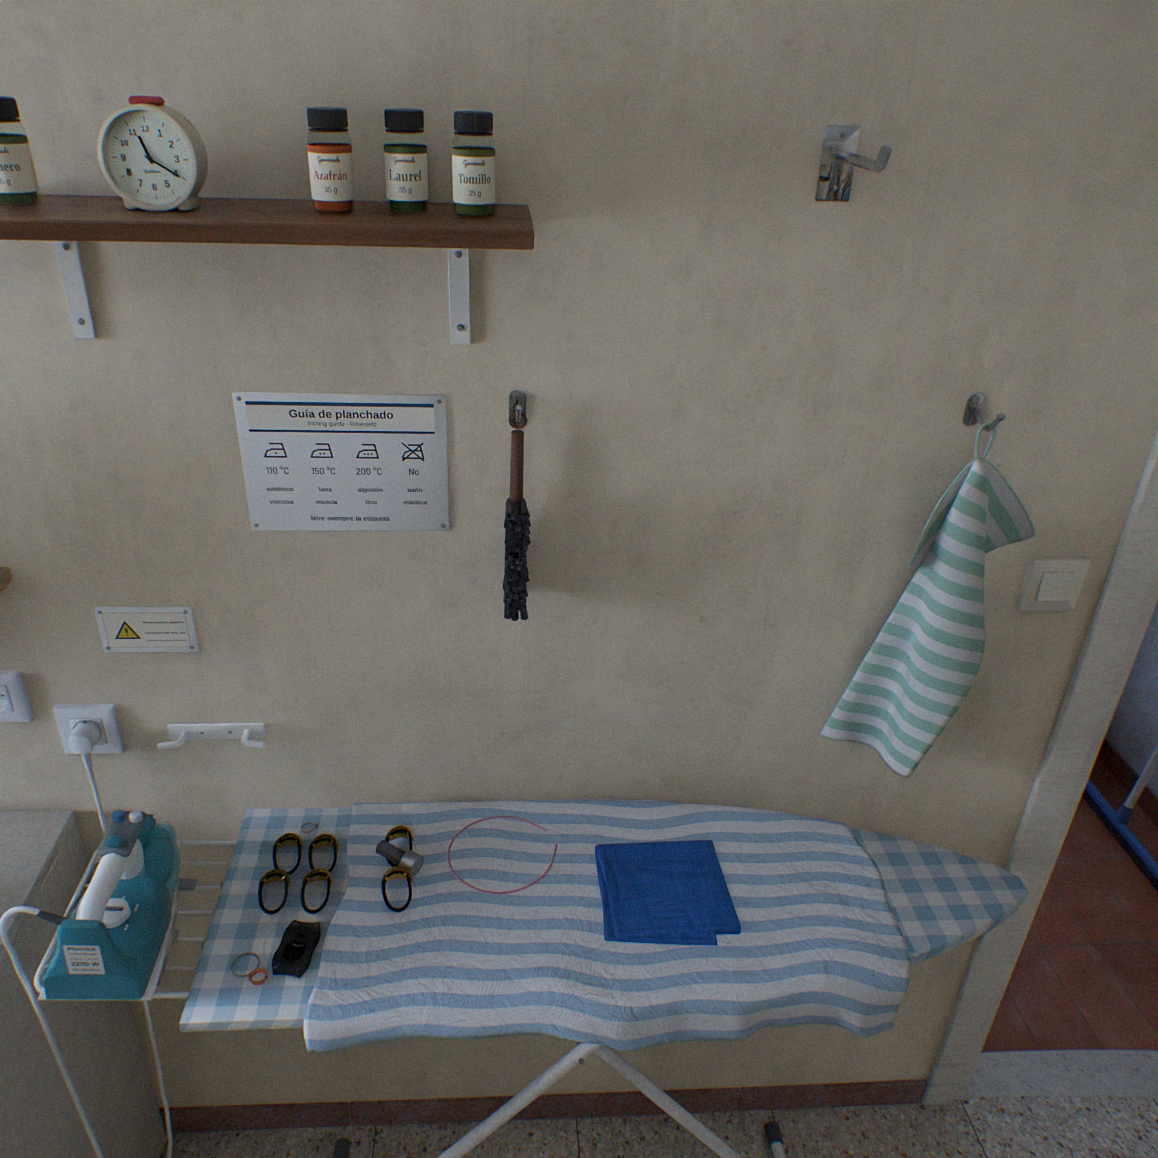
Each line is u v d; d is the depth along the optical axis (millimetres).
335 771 1488
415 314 1154
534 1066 1871
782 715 1485
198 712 1419
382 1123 1918
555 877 1344
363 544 1299
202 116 1039
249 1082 1846
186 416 1199
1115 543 1368
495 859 1371
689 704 1464
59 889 1429
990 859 1664
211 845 1409
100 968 1107
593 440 1245
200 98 1030
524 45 1024
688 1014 1180
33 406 1182
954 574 1295
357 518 1277
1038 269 1171
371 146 1063
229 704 1415
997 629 1428
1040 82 1070
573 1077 1895
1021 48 1053
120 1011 1661
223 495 1254
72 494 1241
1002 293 1183
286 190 1080
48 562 1286
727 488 1290
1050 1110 1991
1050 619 1425
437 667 1405
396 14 1003
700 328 1182
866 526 1331
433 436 1227
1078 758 1544
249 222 938
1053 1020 2176
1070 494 1325
